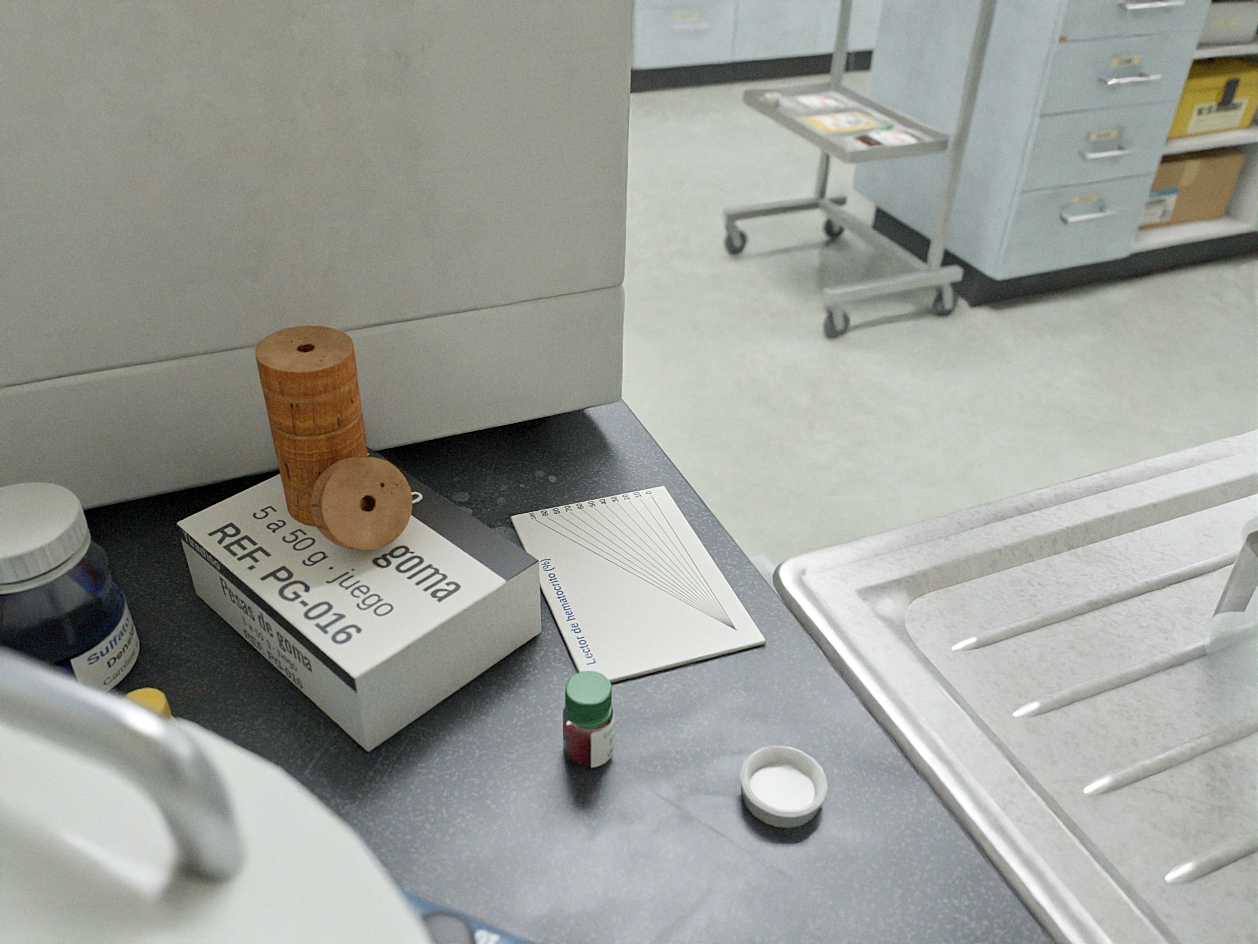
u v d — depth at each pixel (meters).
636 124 4.018
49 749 0.218
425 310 0.546
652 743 0.448
